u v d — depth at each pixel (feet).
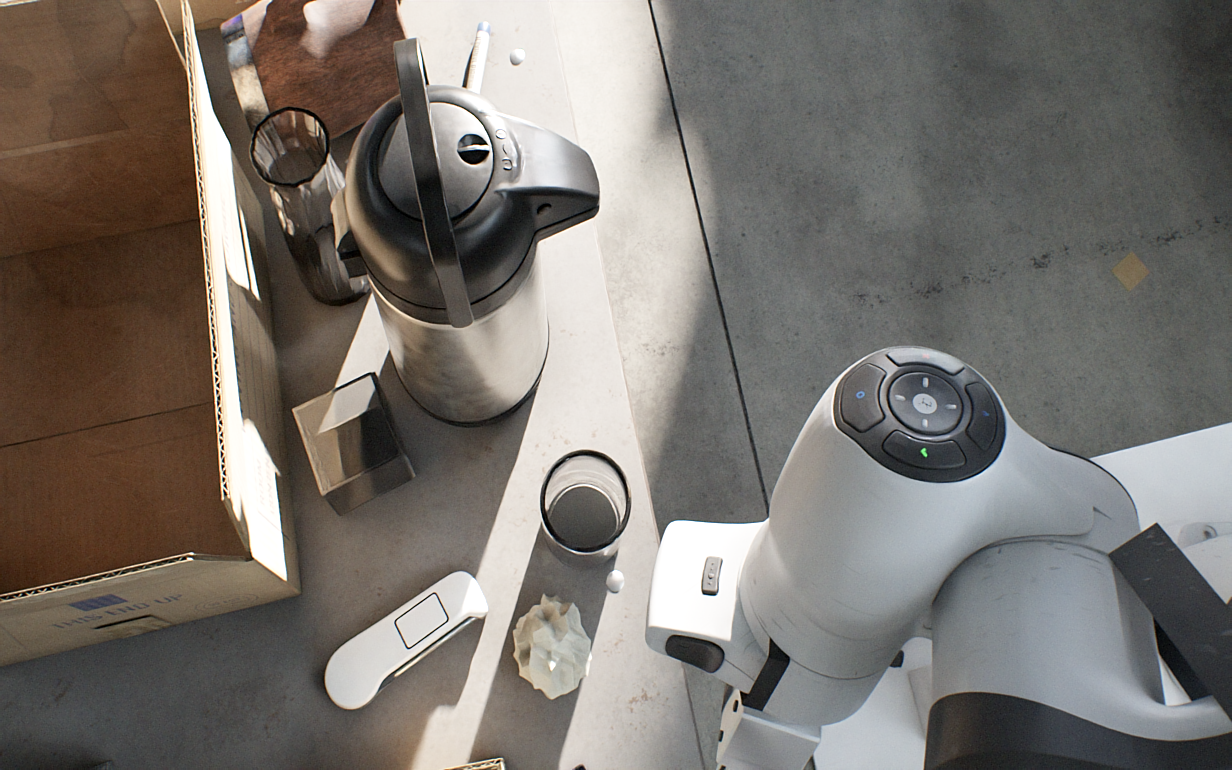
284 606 3.067
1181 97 6.714
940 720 1.390
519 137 2.440
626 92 6.479
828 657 1.587
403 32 3.253
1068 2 6.884
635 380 5.921
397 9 3.247
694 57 6.584
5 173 2.954
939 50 6.710
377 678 2.962
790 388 5.962
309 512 3.154
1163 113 6.669
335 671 2.961
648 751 3.008
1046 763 1.241
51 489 3.103
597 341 3.373
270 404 3.068
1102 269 6.309
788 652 1.613
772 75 6.579
